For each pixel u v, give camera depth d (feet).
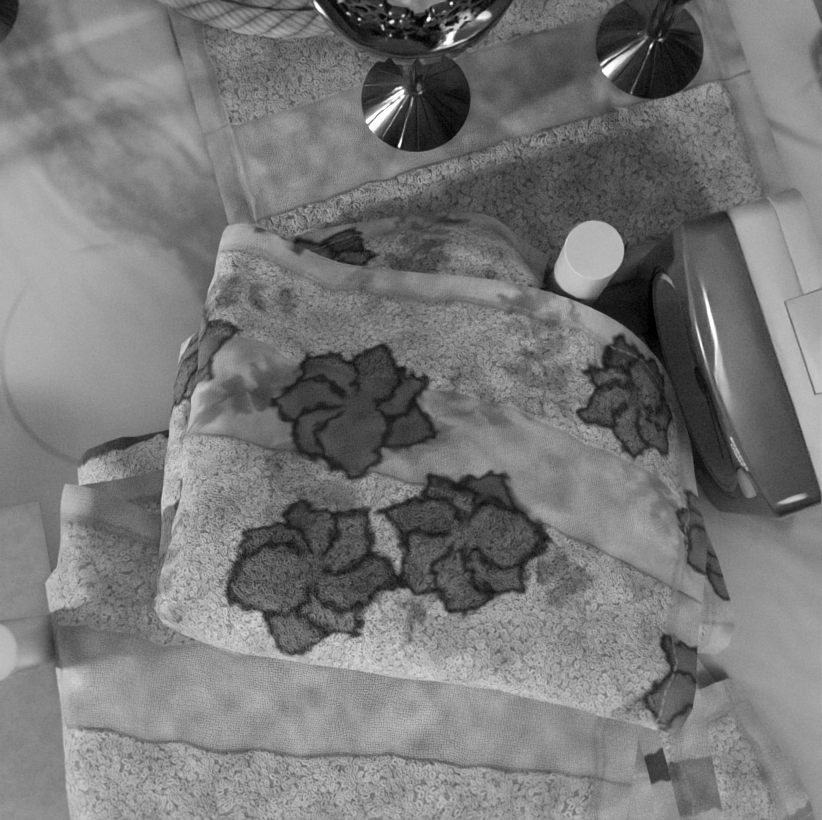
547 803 1.373
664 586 1.409
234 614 1.332
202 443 1.428
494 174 1.667
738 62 1.677
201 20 1.670
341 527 1.360
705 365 1.370
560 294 1.552
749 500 1.441
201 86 1.679
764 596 1.638
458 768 1.376
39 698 1.633
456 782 1.373
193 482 1.403
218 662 1.418
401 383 1.467
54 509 1.652
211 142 1.673
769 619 1.636
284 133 1.673
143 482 1.570
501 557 1.355
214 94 1.678
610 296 1.668
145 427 1.660
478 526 1.363
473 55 1.679
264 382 1.469
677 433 1.554
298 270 1.572
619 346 1.519
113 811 1.394
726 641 1.459
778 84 1.688
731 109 1.672
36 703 1.633
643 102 1.673
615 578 1.385
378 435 1.423
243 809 1.387
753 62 1.691
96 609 1.441
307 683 1.407
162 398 1.662
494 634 1.328
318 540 1.352
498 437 1.429
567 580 1.364
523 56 1.679
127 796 1.395
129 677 1.413
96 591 1.450
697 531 1.476
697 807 1.512
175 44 1.698
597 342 1.509
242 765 1.395
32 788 1.625
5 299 1.673
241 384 1.463
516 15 1.683
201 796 1.393
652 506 1.451
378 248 1.606
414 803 1.371
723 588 1.474
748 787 1.536
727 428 1.374
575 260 1.415
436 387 1.461
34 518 1.651
